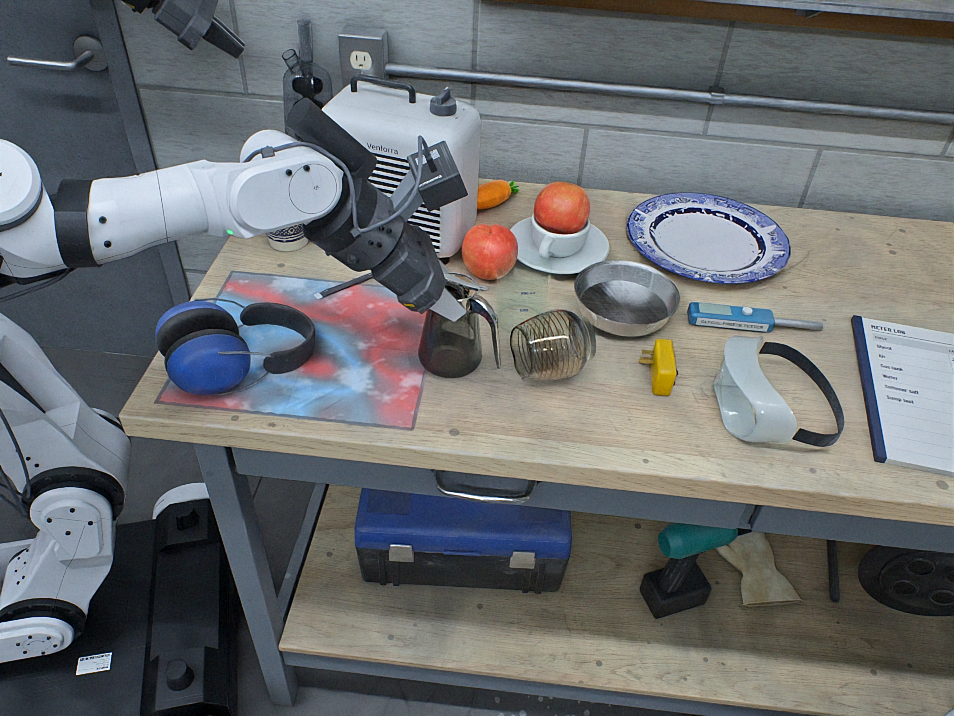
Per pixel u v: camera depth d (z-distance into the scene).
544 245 1.169
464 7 1.248
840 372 1.068
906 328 1.132
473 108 1.125
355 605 1.496
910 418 0.996
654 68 1.281
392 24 1.277
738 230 1.308
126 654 1.483
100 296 1.839
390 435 0.945
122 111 1.423
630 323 1.106
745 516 1.065
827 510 0.933
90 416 1.232
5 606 1.360
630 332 1.076
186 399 0.972
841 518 1.026
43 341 1.958
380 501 1.455
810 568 1.606
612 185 1.429
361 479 1.073
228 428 0.944
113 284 1.810
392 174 1.112
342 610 1.487
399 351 1.054
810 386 1.045
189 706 1.384
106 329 1.908
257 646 1.432
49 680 1.440
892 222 1.365
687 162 1.385
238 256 1.200
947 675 1.448
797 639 1.487
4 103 1.528
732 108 1.312
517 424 0.968
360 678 1.643
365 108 1.094
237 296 1.127
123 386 2.038
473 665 1.419
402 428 0.953
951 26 1.176
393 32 1.285
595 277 1.165
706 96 1.275
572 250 1.199
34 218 0.655
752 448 0.957
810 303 1.180
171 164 1.494
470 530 1.420
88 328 1.912
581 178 1.426
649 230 1.280
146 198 0.701
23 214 0.639
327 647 1.431
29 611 1.361
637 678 1.416
